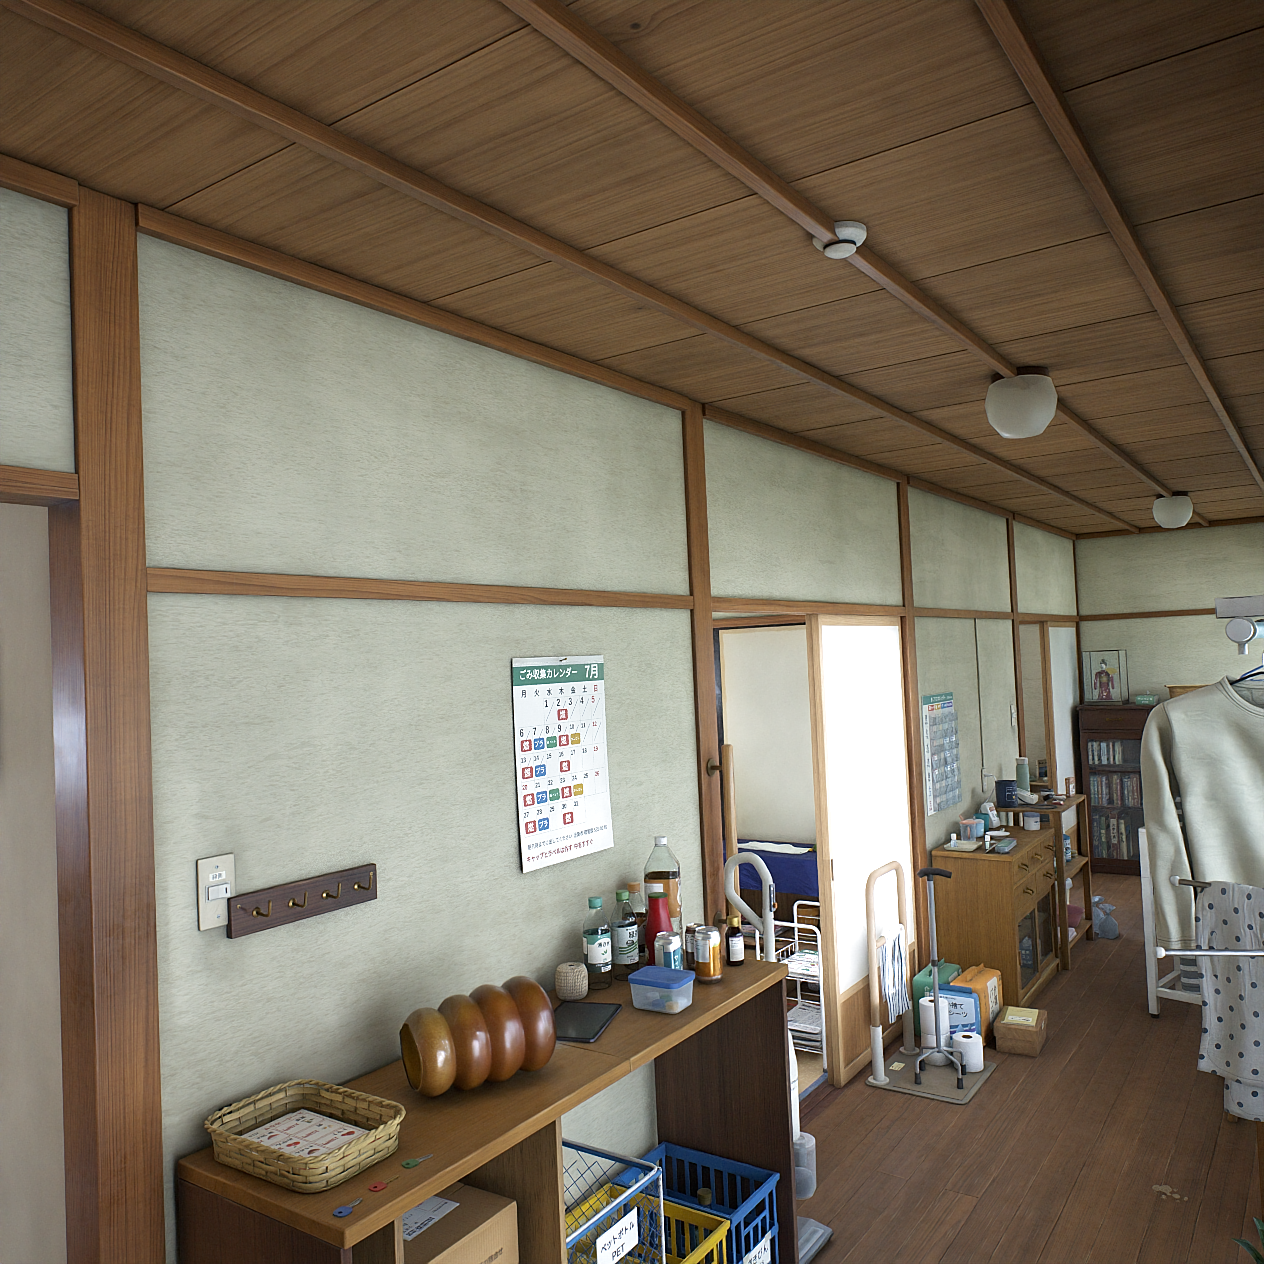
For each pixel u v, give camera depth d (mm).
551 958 2694
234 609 1979
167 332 1895
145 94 1503
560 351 2826
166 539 1871
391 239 2045
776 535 3907
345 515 2213
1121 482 5624
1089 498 6201
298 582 2088
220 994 1911
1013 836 5314
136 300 1832
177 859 1856
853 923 4322
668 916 2766
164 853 1836
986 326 2768
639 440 3168
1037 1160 3491
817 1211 3231
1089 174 1816
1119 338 2925
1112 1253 2942
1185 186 1961
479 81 1503
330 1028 2109
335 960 2128
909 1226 3125
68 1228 1749
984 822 5453
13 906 1895
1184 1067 4192
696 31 1405
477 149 1700
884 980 4333
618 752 2989
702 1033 2923
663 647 3217
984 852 4936
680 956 2625
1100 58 1517
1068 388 3476
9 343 1666
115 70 1441
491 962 2508
